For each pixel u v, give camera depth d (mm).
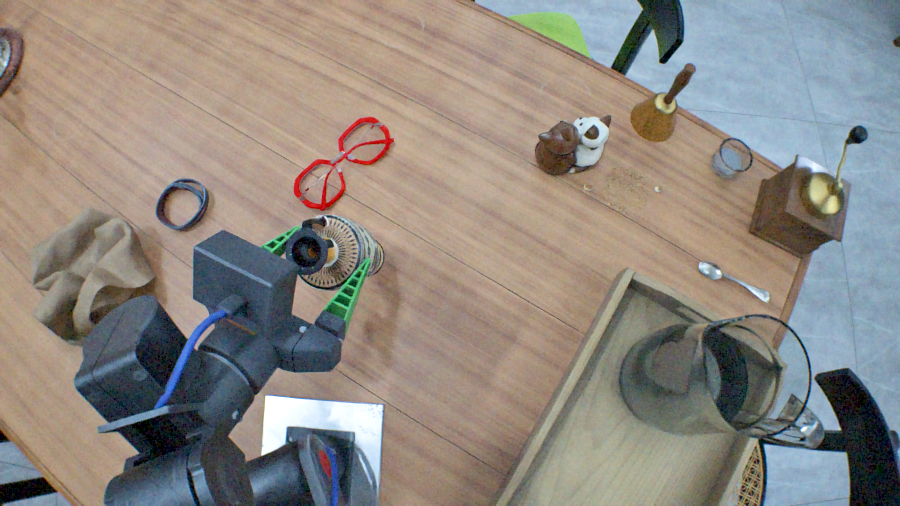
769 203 598
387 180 649
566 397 538
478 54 697
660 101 616
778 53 1572
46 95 704
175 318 606
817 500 1196
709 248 619
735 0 1633
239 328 357
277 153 663
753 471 830
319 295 612
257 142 668
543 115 670
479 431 568
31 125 690
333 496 399
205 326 289
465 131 665
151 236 635
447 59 696
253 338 357
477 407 575
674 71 1549
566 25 1027
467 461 559
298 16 723
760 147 1476
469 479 554
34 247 581
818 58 1570
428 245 626
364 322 602
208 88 693
